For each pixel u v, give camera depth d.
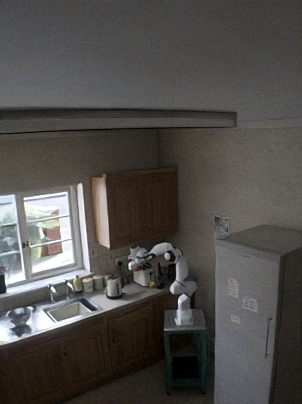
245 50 0.542
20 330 2.953
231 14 0.373
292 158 2.799
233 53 0.563
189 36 0.461
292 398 2.750
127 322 3.521
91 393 3.379
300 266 2.451
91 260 3.828
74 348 3.181
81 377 3.269
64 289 3.670
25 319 2.980
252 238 2.675
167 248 3.354
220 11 0.363
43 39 0.434
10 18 0.345
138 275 3.869
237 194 3.337
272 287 2.351
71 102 1.172
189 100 1.293
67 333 3.116
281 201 2.951
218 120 1.939
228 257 2.648
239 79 0.832
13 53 0.487
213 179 3.560
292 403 2.770
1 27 0.370
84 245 3.843
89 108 1.424
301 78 0.809
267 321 2.370
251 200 3.212
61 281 3.618
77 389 3.327
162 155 4.163
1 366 2.759
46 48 0.479
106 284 3.860
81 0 0.317
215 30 0.435
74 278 3.704
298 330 2.591
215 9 0.357
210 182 3.601
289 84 0.910
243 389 2.709
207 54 0.569
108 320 3.375
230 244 2.610
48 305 3.428
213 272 3.766
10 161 3.166
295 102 1.410
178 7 0.350
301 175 2.757
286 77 0.799
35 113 1.325
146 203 3.792
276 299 2.336
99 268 3.904
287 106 1.606
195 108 1.657
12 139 3.142
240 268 2.566
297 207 2.832
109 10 0.350
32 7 0.322
